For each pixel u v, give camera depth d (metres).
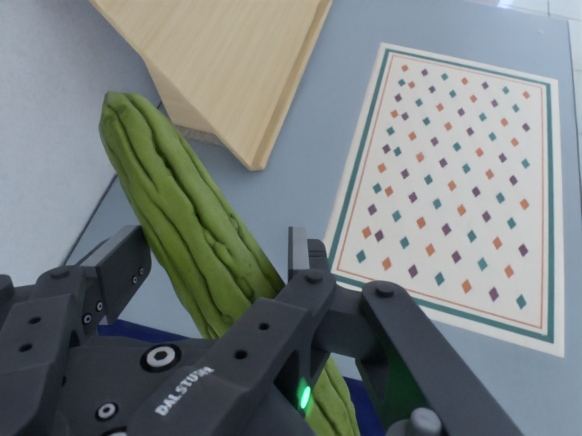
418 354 0.072
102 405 0.061
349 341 0.096
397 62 0.556
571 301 0.391
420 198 0.451
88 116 0.406
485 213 0.440
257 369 0.062
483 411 0.059
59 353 0.066
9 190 0.332
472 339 0.377
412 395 0.067
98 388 0.065
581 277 0.402
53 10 0.324
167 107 0.477
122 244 0.123
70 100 0.374
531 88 0.528
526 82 0.534
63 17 0.337
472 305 0.392
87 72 0.386
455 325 0.383
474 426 0.056
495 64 0.552
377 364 0.096
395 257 0.418
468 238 0.426
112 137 0.142
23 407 0.051
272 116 0.495
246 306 0.121
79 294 0.093
